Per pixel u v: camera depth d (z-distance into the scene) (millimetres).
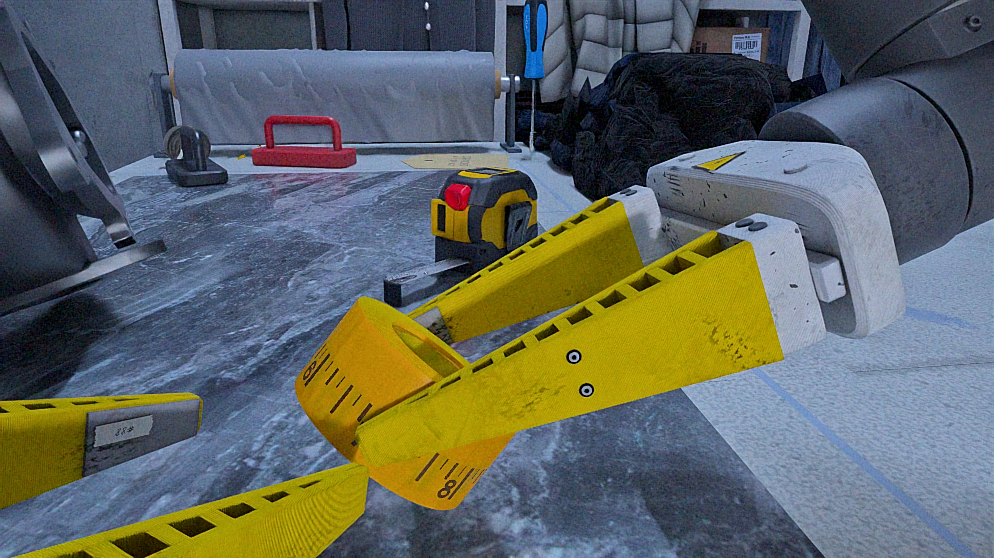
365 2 1762
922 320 391
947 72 189
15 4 1723
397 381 167
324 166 896
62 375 314
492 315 231
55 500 227
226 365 326
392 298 404
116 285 437
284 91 965
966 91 183
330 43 1782
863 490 236
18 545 206
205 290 429
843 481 241
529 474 243
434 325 227
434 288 435
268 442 261
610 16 1898
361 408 168
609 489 235
